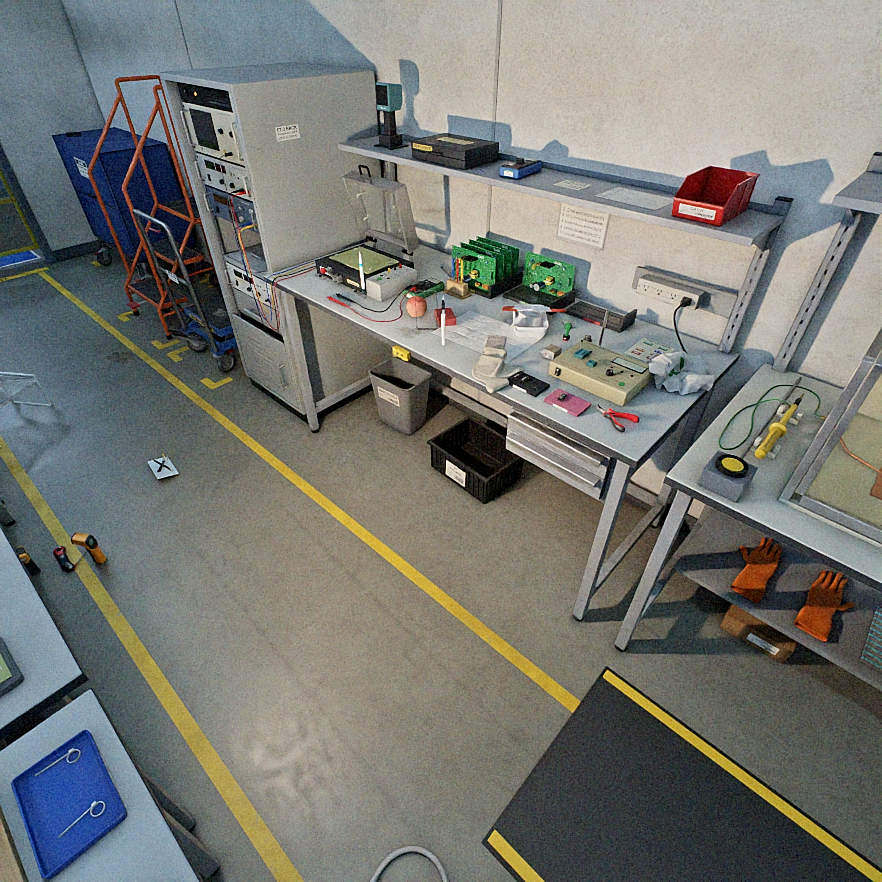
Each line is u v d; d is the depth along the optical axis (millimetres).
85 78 4369
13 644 989
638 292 1876
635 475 2416
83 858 743
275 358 2790
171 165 3963
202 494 2537
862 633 1662
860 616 1708
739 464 1281
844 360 1630
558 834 1501
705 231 1440
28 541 2314
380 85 2069
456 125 2179
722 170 1544
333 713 1759
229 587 2136
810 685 1836
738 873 1435
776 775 1622
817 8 1308
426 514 2443
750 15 1399
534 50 1822
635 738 1697
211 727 1724
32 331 3780
